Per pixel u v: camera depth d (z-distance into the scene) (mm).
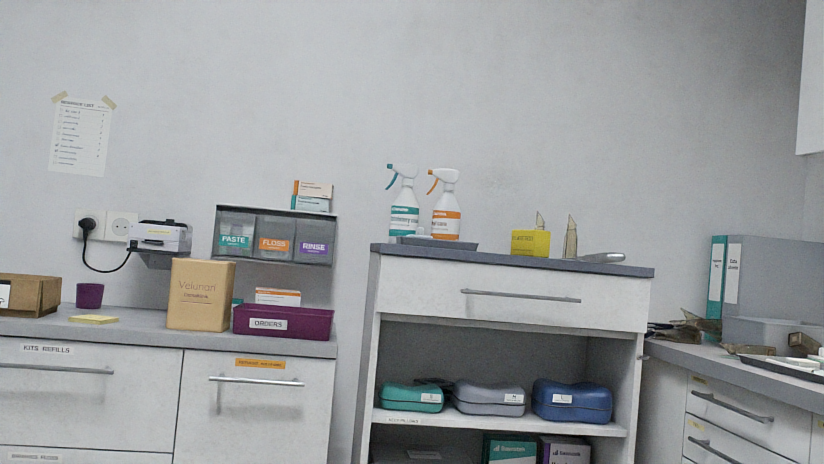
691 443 1612
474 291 1582
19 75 1825
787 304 1901
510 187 1997
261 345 1471
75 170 1837
